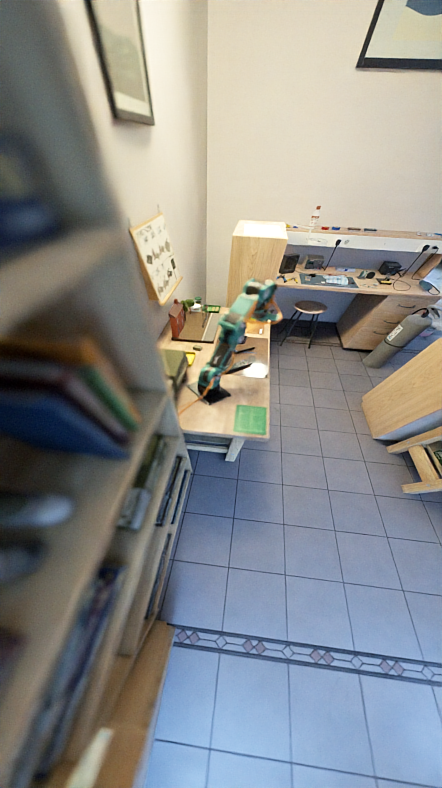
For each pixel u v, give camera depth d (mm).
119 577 514
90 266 197
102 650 468
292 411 1847
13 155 149
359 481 1470
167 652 778
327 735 827
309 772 776
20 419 256
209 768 776
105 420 324
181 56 930
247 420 881
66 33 136
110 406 349
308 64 1219
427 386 1286
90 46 498
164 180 980
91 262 198
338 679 915
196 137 1287
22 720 221
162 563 1033
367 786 762
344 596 1087
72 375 239
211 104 1373
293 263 1909
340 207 1740
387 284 1858
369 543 1238
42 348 257
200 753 795
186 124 1110
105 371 301
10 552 258
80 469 391
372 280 1922
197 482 1434
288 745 810
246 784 758
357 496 1405
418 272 2048
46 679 244
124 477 384
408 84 1240
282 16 1112
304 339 2556
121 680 578
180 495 1241
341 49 1171
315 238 1767
